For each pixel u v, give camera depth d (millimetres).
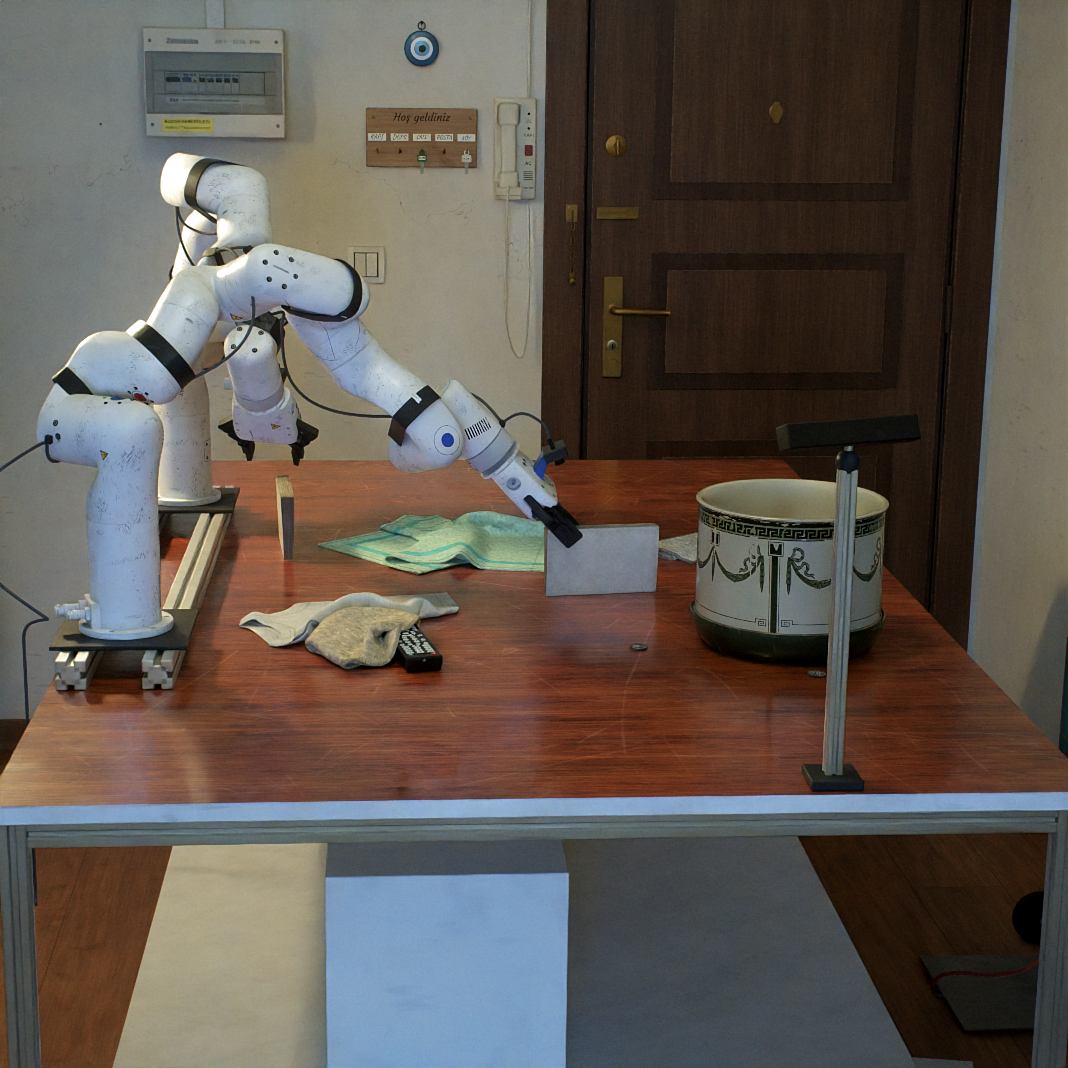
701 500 2809
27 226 4605
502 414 4802
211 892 3525
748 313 4790
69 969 3737
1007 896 4111
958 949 3865
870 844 4368
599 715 2545
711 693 2637
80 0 4500
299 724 2497
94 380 2720
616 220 4718
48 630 4831
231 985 3179
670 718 2537
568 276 4724
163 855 4262
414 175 4653
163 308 2730
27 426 4712
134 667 2717
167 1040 3003
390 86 4601
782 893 3550
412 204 4668
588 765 2367
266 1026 3049
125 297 4661
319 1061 2946
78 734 2452
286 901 3491
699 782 2317
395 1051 2876
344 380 2899
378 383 2883
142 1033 3024
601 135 4669
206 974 3216
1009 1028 3524
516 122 4594
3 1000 3615
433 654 2719
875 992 3184
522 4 4584
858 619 2769
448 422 2899
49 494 4754
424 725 2499
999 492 4840
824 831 2305
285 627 2900
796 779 2331
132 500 2655
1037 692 4583
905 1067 2952
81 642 2667
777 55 4654
